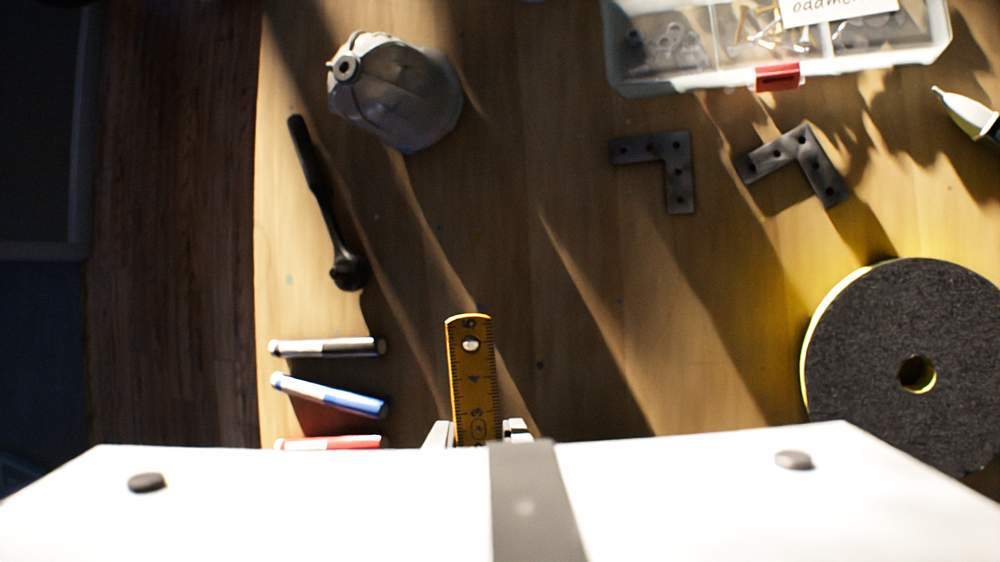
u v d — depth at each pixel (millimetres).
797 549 57
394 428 525
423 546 62
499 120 480
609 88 444
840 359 356
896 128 364
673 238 428
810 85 387
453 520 68
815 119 386
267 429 589
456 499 74
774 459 79
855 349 352
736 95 407
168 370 1940
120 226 2057
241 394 1786
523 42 471
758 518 65
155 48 1979
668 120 427
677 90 424
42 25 1921
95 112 2144
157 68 1970
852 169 377
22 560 53
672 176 423
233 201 1788
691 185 418
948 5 346
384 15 525
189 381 1892
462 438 166
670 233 428
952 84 348
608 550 60
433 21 504
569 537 62
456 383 166
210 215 1834
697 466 81
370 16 532
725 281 413
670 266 429
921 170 359
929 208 357
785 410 397
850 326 353
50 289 2305
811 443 87
